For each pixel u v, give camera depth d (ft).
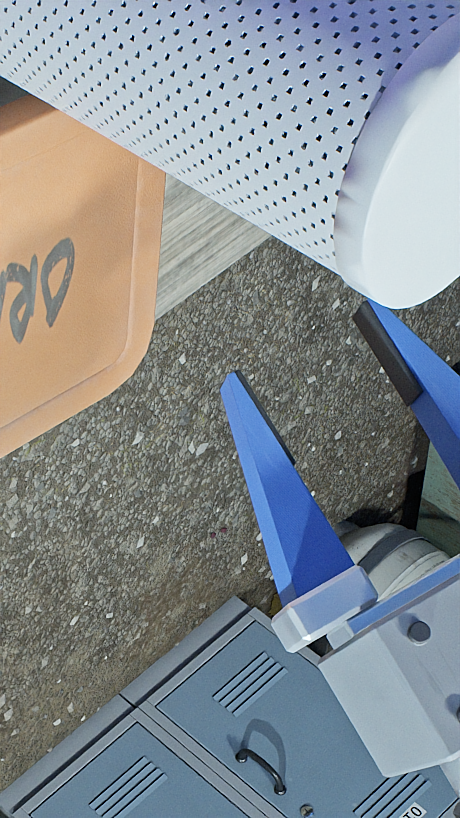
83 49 1.211
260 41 1.088
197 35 1.119
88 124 1.289
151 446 7.162
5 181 1.452
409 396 1.410
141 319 1.749
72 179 1.519
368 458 9.013
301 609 1.333
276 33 1.081
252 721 8.316
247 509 8.285
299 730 8.255
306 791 8.042
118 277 1.676
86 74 1.213
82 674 8.091
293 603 1.336
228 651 8.590
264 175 1.122
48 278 1.590
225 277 6.722
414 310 8.248
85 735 8.412
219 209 2.118
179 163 1.202
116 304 1.704
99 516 7.217
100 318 1.699
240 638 8.631
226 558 8.472
